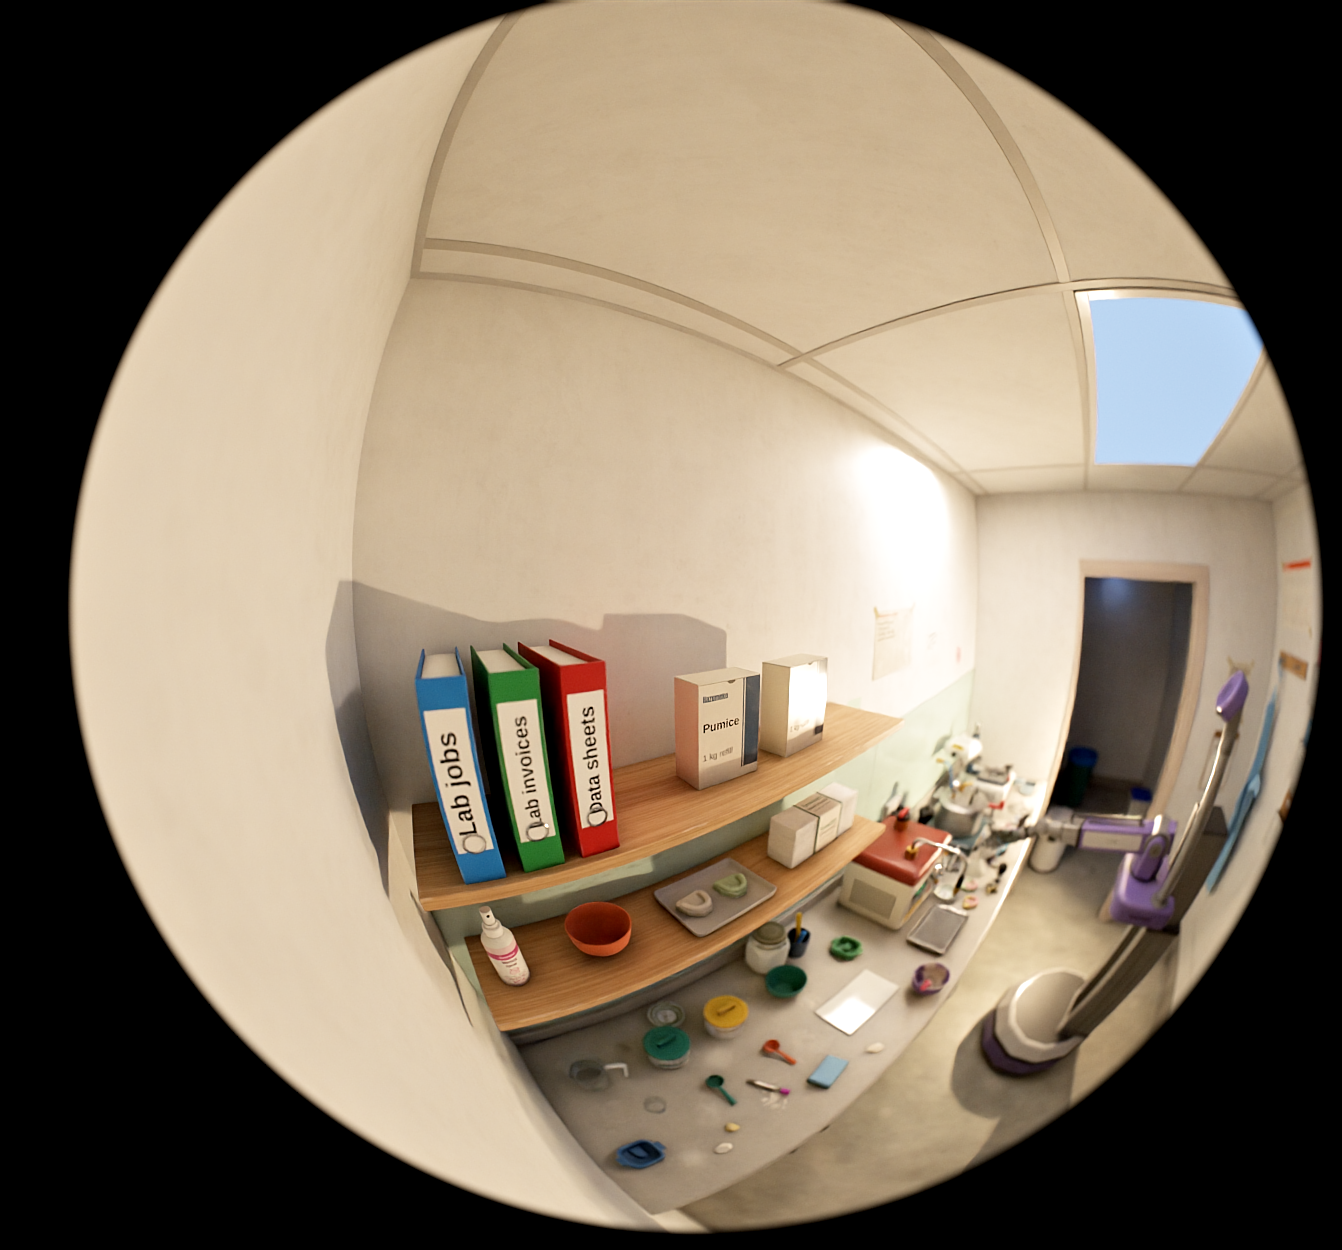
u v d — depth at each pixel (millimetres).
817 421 939
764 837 874
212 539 78
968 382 735
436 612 478
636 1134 252
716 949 527
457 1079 113
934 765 1656
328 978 72
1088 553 1358
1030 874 1653
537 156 212
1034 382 626
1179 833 649
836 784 918
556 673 393
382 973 143
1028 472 1301
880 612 1158
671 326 660
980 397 794
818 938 924
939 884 1051
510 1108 144
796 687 691
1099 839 677
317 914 104
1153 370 315
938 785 1715
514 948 397
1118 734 2180
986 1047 540
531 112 137
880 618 1160
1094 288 242
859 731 791
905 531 1256
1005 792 1411
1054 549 1526
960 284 406
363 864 229
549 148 203
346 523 357
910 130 140
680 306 596
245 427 90
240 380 71
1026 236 231
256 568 129
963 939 748
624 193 308
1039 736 1590
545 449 556
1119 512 1170
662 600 698
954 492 1623
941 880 1070
